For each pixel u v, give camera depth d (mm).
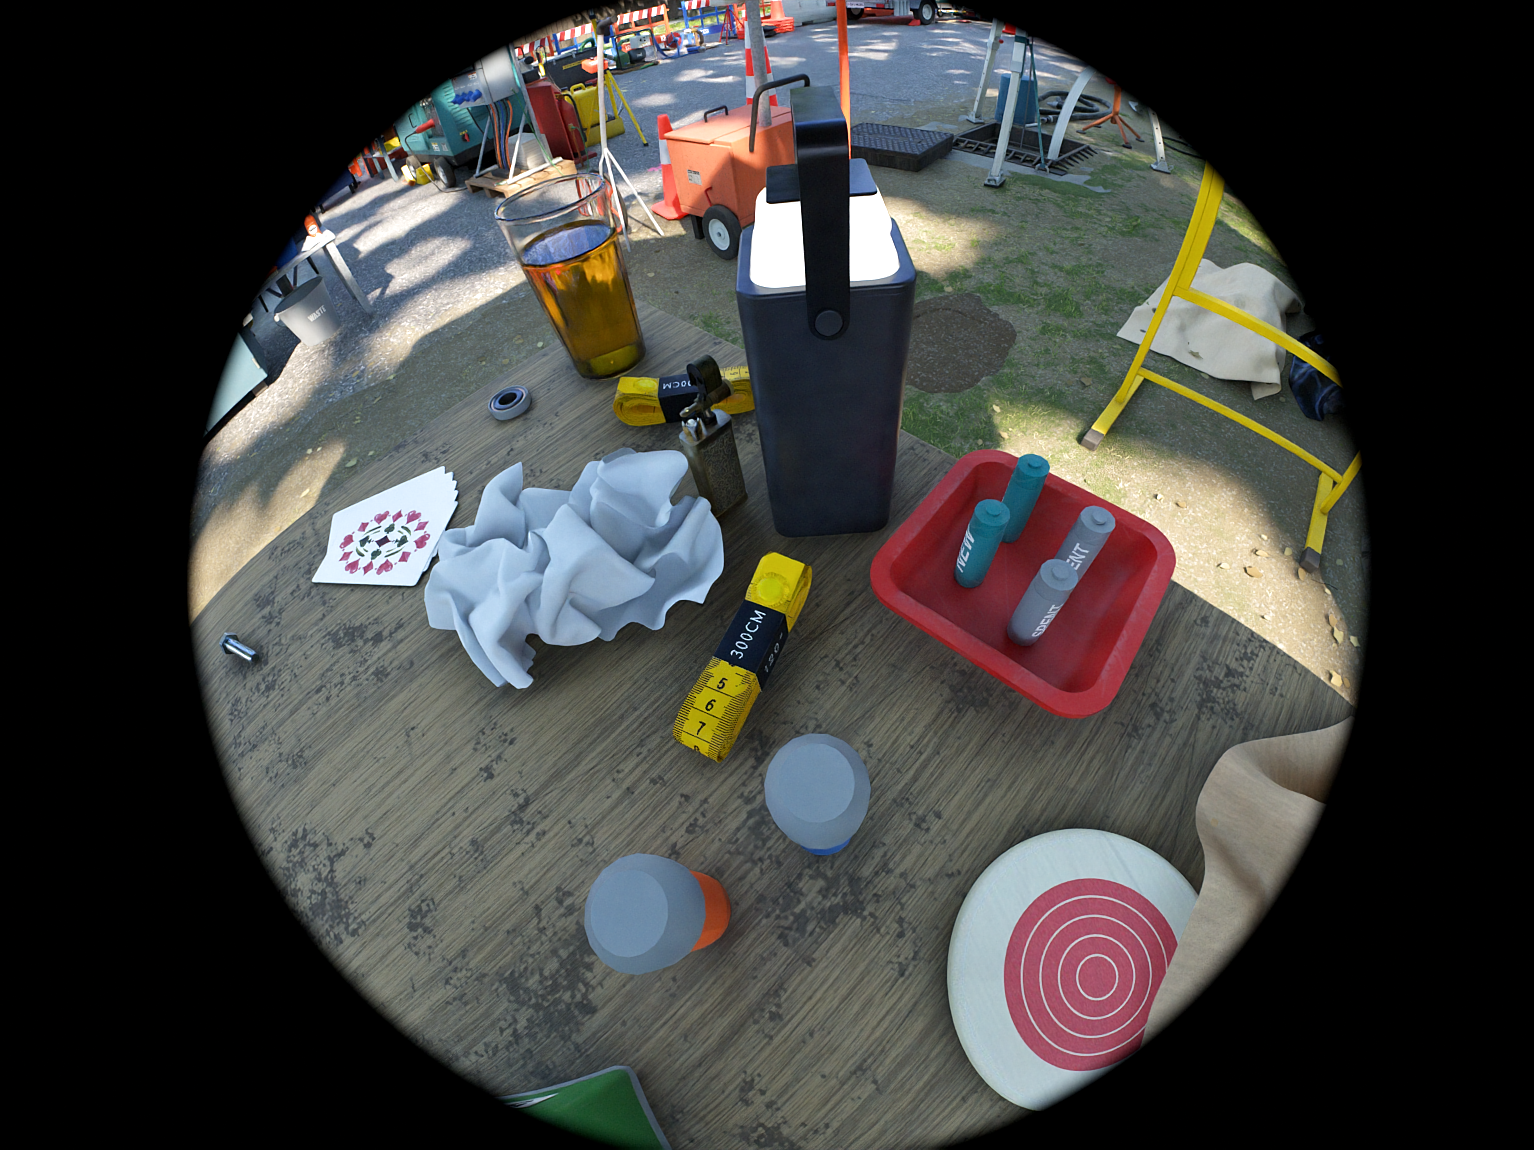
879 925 176
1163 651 220
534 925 184
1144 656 220
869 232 155
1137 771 194
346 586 289
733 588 261
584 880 193
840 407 202
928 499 249
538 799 212
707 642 246
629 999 169
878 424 210
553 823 206
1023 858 175
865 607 248
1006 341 1638
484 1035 162
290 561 307
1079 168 2534
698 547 262
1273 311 1461
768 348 181
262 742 235
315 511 332
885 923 176
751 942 177
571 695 237
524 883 193
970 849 187
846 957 171
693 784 210
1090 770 197
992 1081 138
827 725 219
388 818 211
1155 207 2224
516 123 3410
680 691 233
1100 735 204
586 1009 167
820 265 154
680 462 253
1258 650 214
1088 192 2323
